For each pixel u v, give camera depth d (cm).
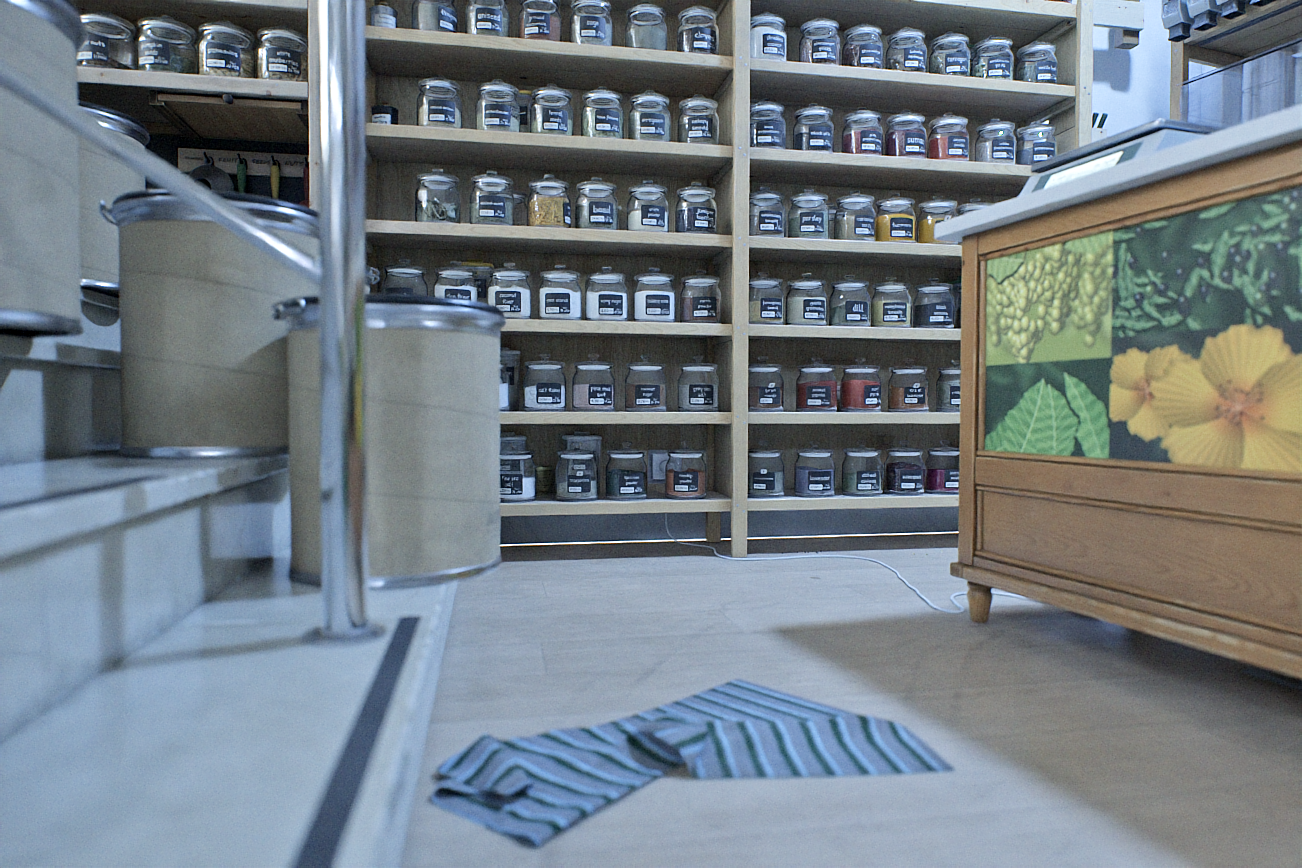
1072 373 148.3
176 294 131.7
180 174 90.9
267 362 137.4
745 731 111.7
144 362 133.1
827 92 267.5
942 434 293.2
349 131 92.6
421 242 248.9
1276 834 86.9
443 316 123.0
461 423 126.3
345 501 93.5
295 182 252.7
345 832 51.4
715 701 125.9
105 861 48.2
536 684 133.8
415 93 256.5
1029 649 153.9
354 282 93.4
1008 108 281.0
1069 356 148.9
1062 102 273.5
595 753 104.5
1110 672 140.5
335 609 93.6
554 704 124.8
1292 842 85.3
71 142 108.2
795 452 283.1
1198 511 124.2
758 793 96.1
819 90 265.8
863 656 149.4
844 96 270.9
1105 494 140.1
